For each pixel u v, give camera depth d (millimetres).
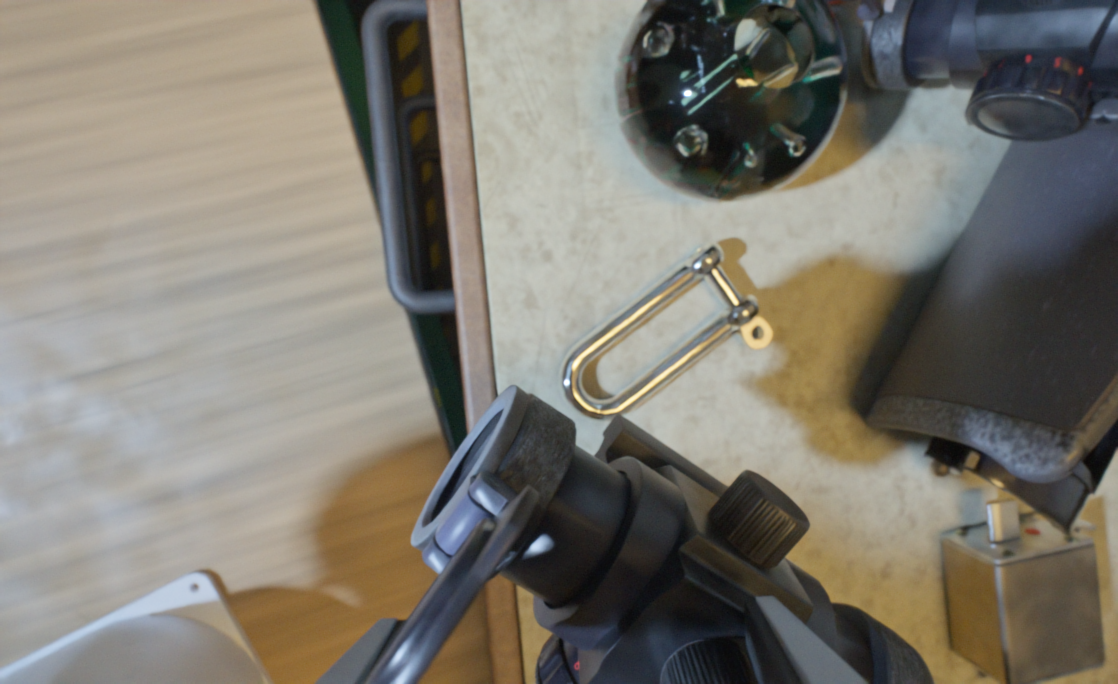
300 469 357
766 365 245
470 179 223
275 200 352
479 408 225
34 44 329
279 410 355
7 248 329
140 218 340
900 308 255
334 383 360
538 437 106
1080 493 205
